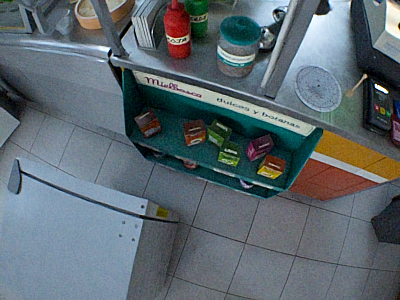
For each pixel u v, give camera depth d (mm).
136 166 1489
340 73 641
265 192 1118
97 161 1493
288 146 852
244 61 553
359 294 1219
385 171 736
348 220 1391
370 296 1204
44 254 531
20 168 605
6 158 1481
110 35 555
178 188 1453
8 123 1440
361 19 635
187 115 902
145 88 802
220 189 1455
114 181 1457
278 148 899
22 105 1623
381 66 591
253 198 1440
